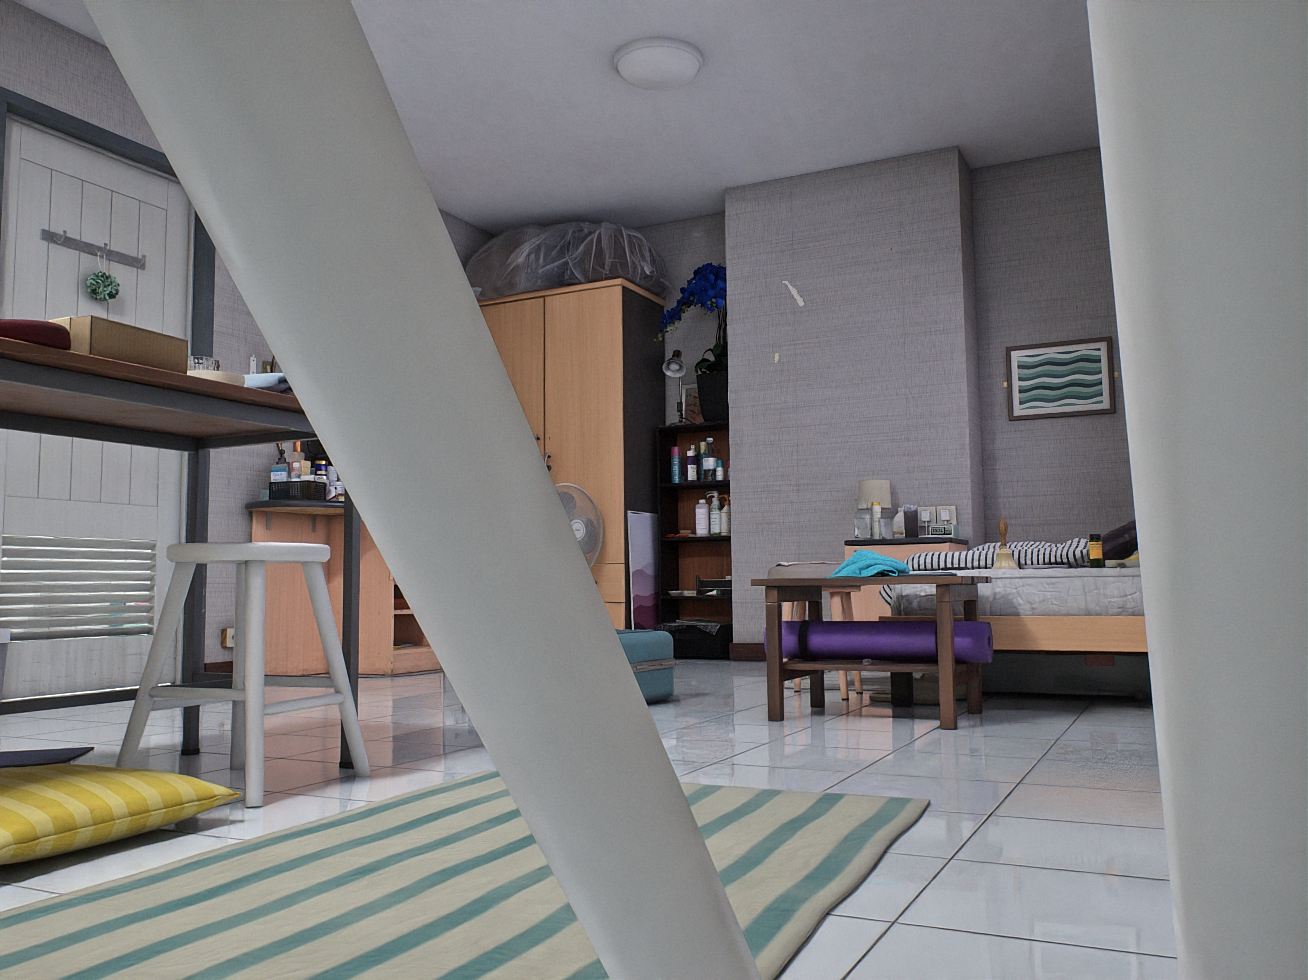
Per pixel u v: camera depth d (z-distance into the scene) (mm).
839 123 4755
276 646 4530
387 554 106
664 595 5628
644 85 4216
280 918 1200
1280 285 63
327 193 86
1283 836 87
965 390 4903
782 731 2711
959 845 1514
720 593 5458
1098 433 4943
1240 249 63
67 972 1037
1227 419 69
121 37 80
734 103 4545
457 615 107
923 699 3275
